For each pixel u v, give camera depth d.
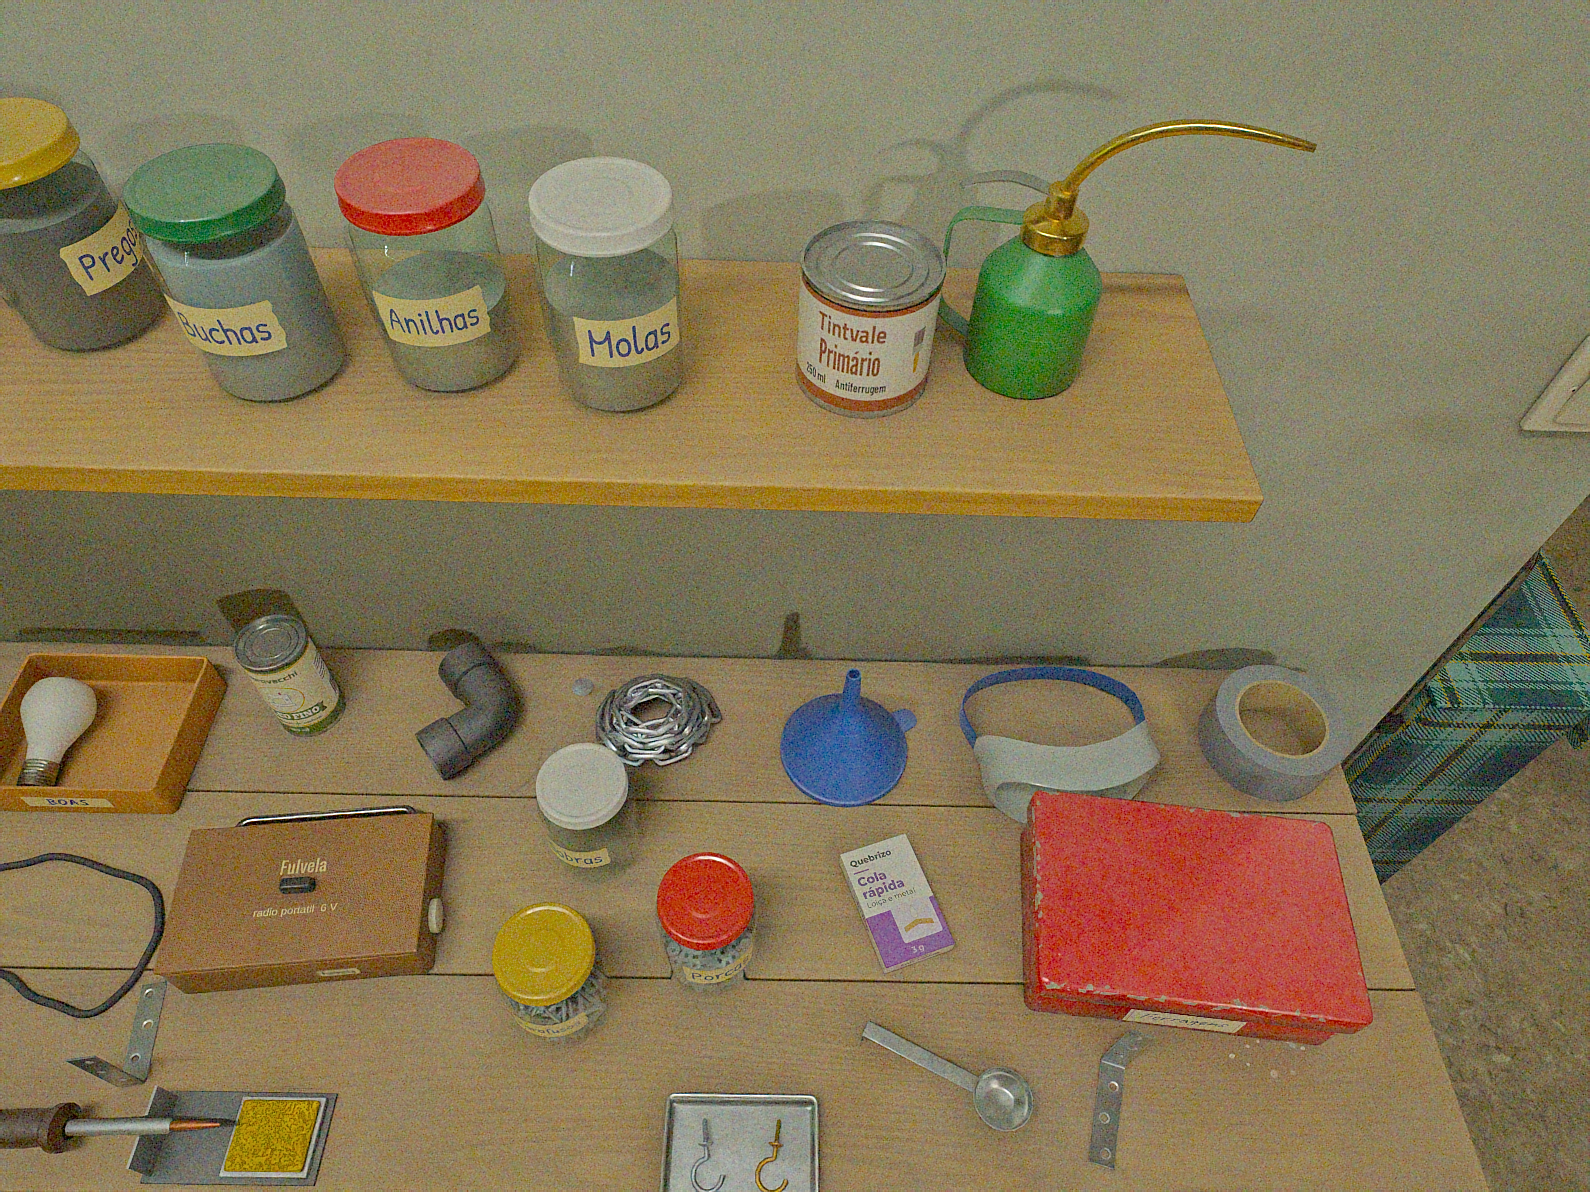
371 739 0.940
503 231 0.648
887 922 0.837
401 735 0.944
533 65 0.568
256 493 0.548
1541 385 0.741
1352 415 0.765
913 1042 0.797
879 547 0.885
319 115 0.591
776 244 0.655
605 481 0.540
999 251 0.556
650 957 0.830
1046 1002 0.793
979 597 0.939
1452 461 0.801
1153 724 0.977
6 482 0.542
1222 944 0.775
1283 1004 0.750
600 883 0.866
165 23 0.552
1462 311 0.692
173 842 0.875
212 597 0.946
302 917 0.789
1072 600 0.942
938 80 0.573
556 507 0.848
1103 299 0.647
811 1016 0.806
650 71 0.570
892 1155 0.749
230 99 0.584
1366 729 1.118
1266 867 0.813
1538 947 1.768
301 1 0.543
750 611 0.958
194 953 0.770
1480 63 0.564
